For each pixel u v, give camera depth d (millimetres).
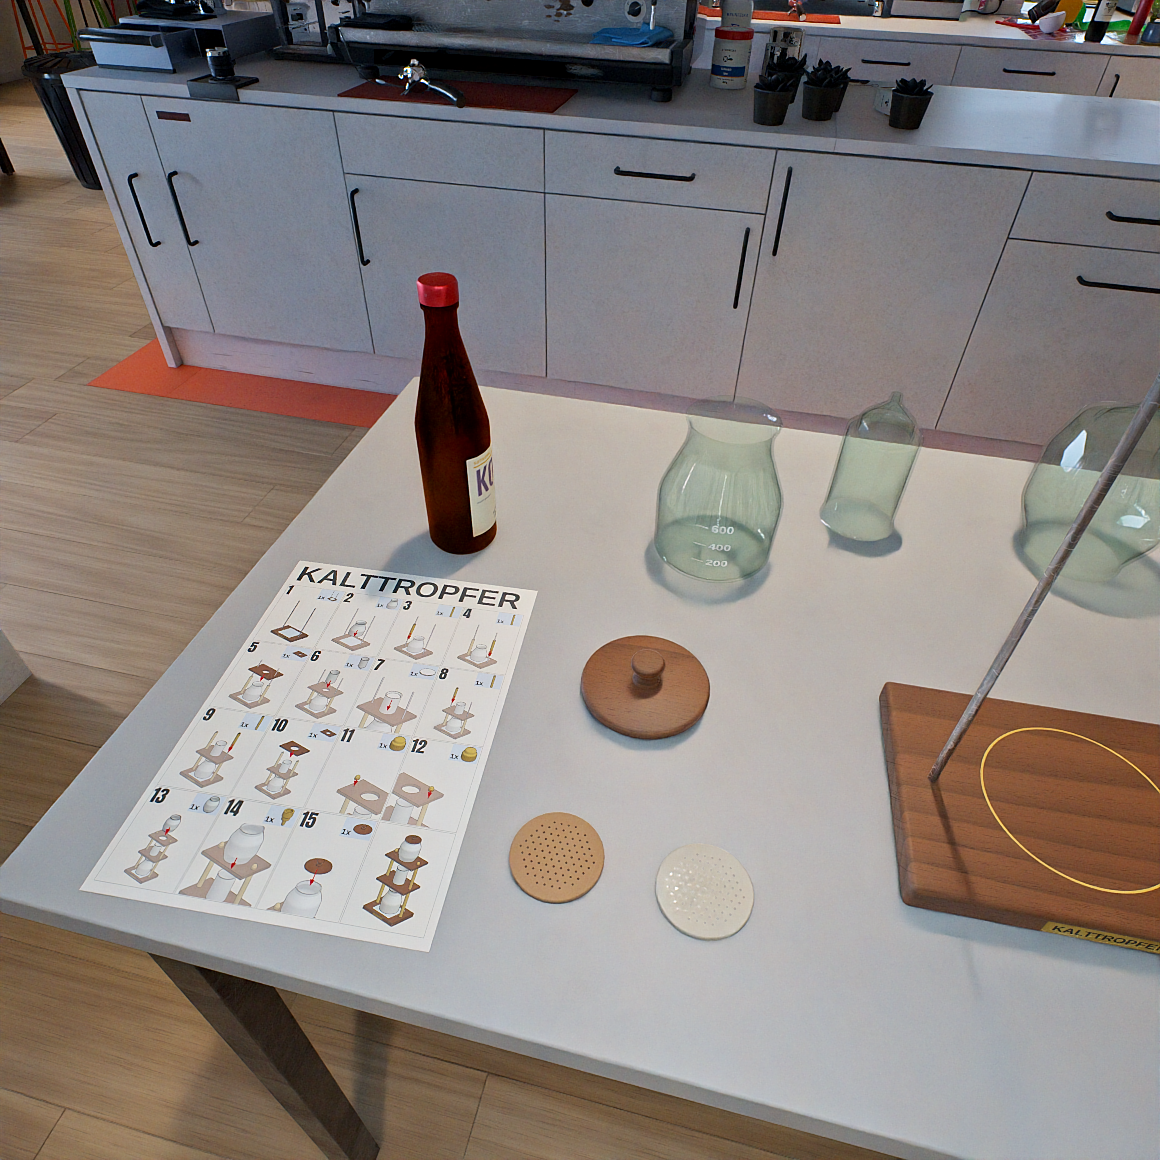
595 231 2130
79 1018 1202
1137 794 483
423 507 723
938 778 488
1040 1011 410
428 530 698
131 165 2311
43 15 6094
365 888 449
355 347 2552
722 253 2092
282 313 2530
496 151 2051
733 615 627
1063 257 1914
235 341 2682
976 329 2072
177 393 2643
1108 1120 374
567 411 861
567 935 433
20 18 6357
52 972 1251
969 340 2095
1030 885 437
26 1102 1119
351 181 2192
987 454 2329
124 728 529
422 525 703
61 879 449
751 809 495
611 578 656
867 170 1886
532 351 2415
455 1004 405
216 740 523
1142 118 2114
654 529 708
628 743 531
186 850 464
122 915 434
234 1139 1093
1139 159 1775
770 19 3489
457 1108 1127
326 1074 832
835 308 2119
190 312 2609
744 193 1982
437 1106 1128
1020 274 1961
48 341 2906
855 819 492
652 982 415
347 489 741
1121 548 705
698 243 2089
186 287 2548
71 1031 1189
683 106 2074
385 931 431
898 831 470
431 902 444
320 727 533
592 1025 399
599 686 549
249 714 540
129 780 499
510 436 820
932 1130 369
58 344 2890
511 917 439
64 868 454
